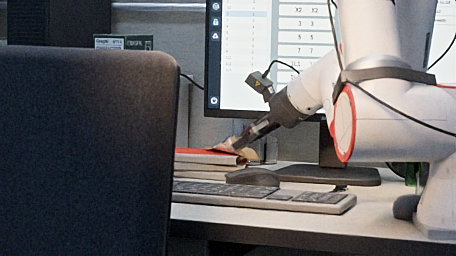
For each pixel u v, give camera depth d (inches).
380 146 58.69
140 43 90.12
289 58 83.02
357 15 61.77
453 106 59.18
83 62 57.03
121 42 88.09
